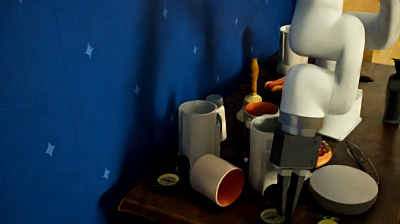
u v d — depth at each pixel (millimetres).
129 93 1015
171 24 1117
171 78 1164
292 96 827
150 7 1026
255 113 1159
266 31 1715
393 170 1021
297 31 825
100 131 949
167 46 1119
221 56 1404
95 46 887
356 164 1044
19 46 728
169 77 1154
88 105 901
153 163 1162
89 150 929
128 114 1026
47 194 845
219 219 898
